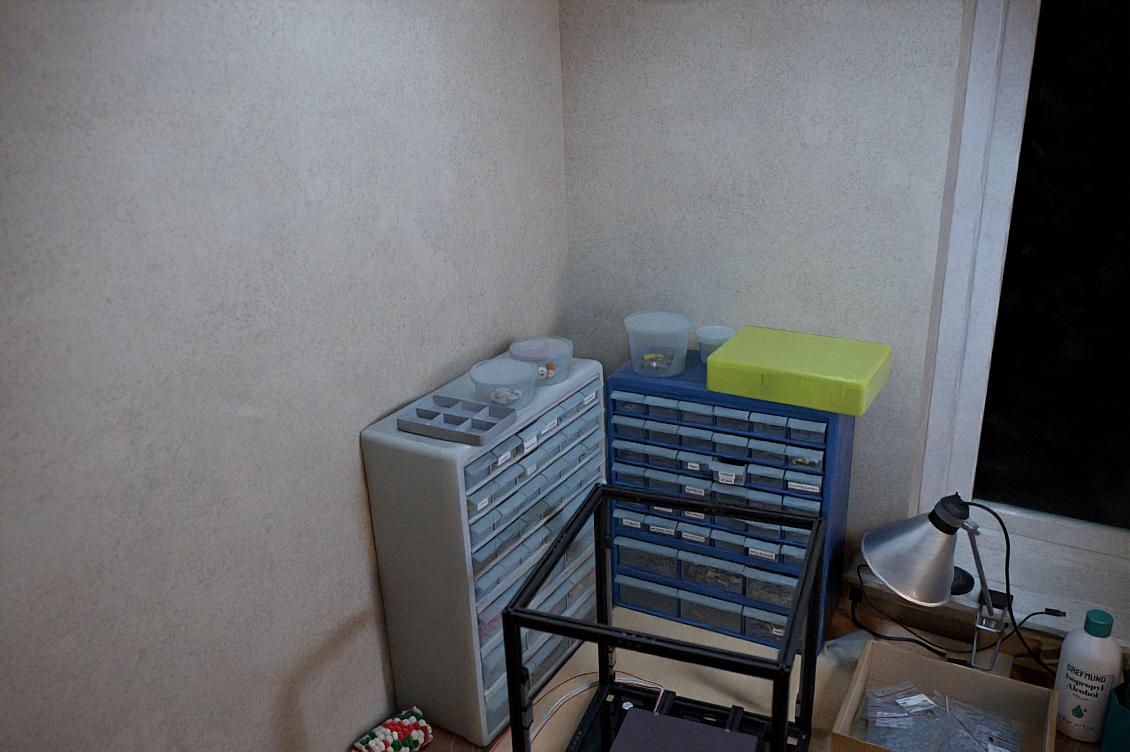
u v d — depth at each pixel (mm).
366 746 1278
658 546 1511
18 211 801
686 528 1463
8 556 842
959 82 1246
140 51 875
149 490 960
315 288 1117
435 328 1331
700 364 1470
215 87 952
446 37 1251
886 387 1411
